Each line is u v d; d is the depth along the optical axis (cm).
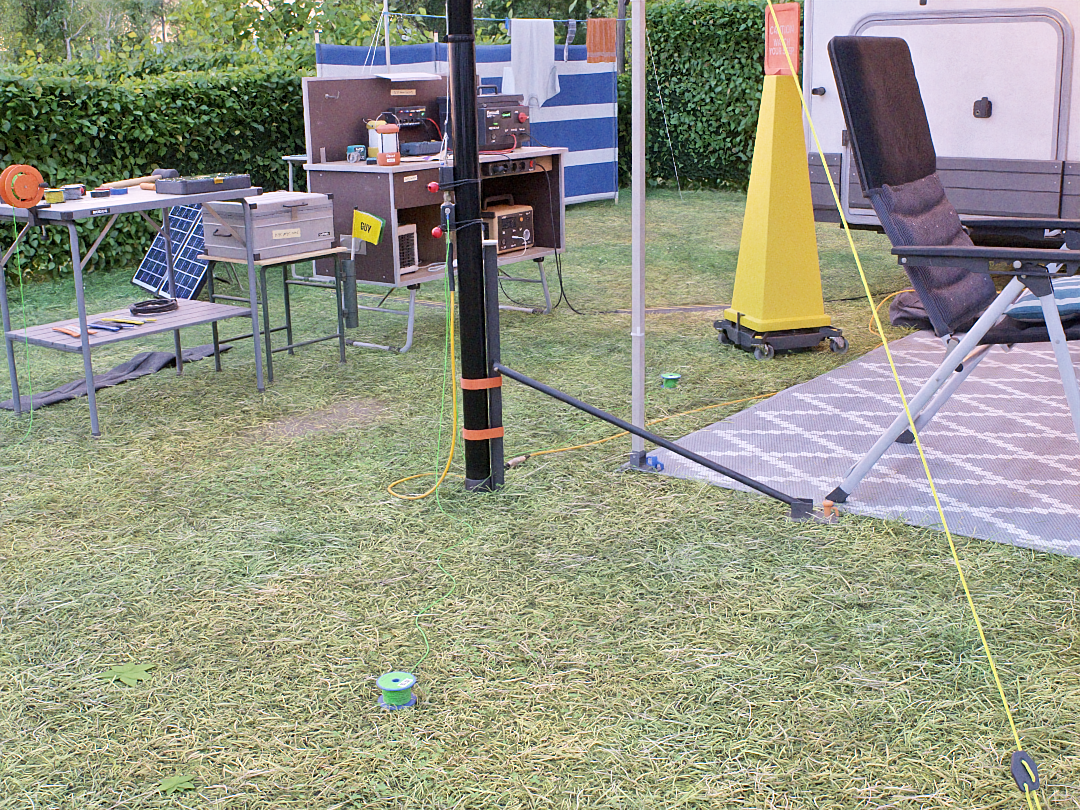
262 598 274.2
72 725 222.1
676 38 1028.8
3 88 642.8
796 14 454.3
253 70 778.4
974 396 420.3
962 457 357.3
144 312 439.9
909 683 230.1
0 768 208.5
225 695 232.4
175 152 736.4
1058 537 296.0
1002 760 203.6
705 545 297.8
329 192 501.6
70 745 214.7
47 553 303.7
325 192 503.0
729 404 420.8
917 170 329.0
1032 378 441.9
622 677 235.9
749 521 312.6
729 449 370.4
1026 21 499.2
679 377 442.5
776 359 475.8
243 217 449.8
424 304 602.3
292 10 1852.6
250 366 488.5
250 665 244.1
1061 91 497.2
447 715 220.0
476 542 302.7
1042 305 286.4
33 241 667.7
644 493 336.4
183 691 231.6
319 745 214.0
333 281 670.8
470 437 332.8
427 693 225.1
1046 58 497.8
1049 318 286.1
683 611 262.4
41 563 297.7
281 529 309.4
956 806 190.3
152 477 360.0
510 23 830.2
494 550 298.8
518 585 279.1
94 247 390.3
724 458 362.1
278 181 796.9
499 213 549.2
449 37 308.6
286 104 782.3
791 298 479.8
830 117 560.6
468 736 216.3
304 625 260.7
